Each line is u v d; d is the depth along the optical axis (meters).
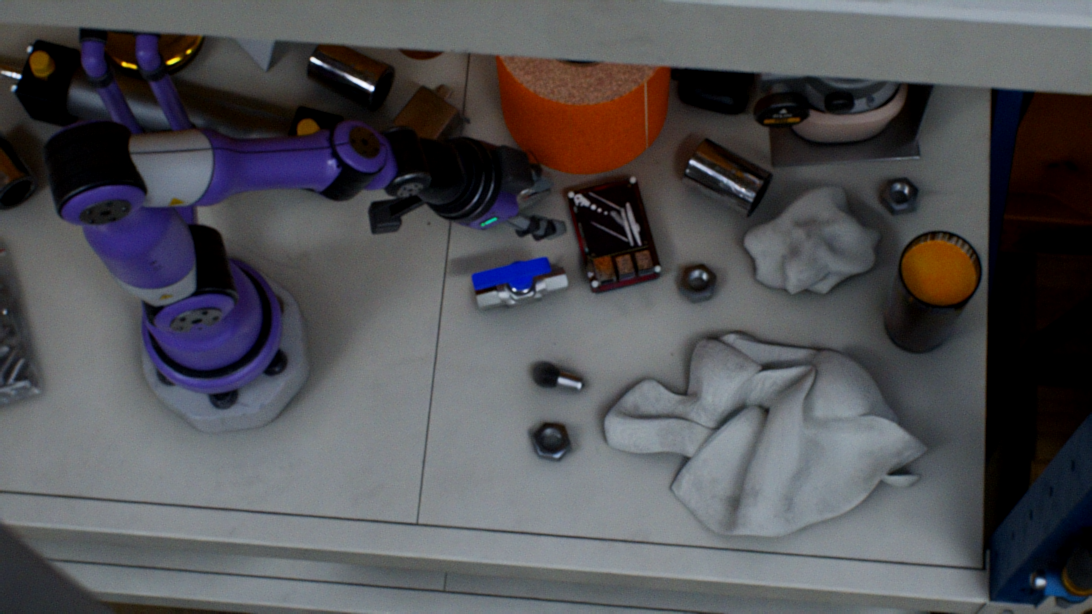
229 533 1.781
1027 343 2.505
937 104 1.900
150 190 1.419
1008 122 1.962
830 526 1.768
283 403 1.806
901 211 1.856
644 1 0.758
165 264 1.525
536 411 1.811
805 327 1.830
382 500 1.787
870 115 1.819
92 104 1.872
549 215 1.873
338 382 1.825
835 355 1.780
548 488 1.787
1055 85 0.795
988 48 0.770
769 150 1.889
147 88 1.872
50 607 0.333
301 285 1.857
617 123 1.792
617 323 1.836
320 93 1.922
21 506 1.794
